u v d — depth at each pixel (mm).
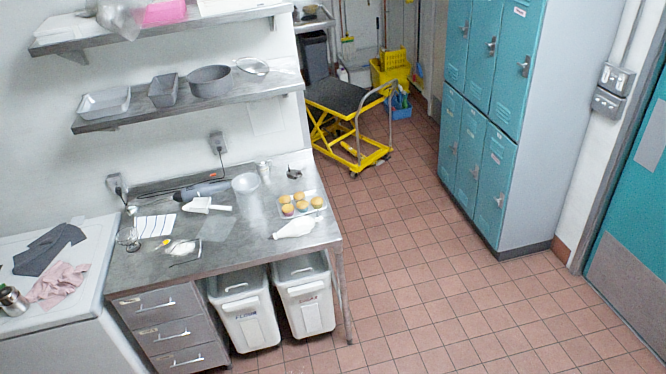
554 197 2602
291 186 2294
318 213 2050
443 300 2674
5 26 1801
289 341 2565
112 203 2411
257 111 2268
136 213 2257
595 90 2167
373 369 2369
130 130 2183
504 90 2289
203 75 2051
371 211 3406
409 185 3613
